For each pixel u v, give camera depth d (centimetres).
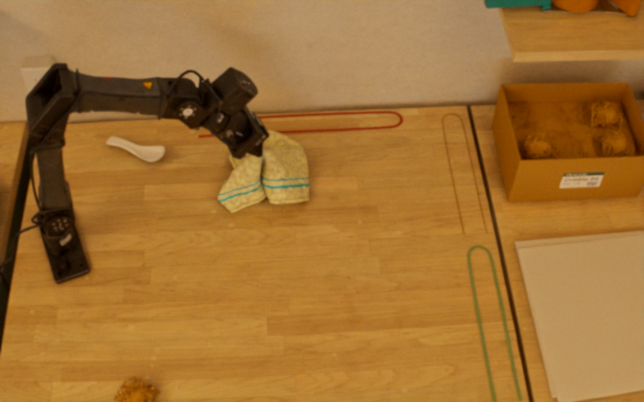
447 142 190.9
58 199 156.1
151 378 152.6
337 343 158.5
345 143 190.0
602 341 158.6
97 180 181.6
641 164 173.3
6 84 183.1
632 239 174.0
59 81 142.5
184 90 149.6
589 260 170.5
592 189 179.0
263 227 175.0
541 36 155.3
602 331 160.0
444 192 181.9
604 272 168.7
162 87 147.4
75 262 166.9
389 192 181.6
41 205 161.5
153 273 167.1
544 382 153.9
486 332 160.6
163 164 184.9
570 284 166.8
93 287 164.5
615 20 159.1
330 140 190.5
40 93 142.5
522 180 174.8
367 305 164.0
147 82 147.6
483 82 195.7
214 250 171.1
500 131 185.5
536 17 158.7
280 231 174.5
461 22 180.6
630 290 166.0
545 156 176.2
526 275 168.0
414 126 193.7
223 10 172.7
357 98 196.7
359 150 188.8
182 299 163.6
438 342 159.1
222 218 176.2
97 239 171.8
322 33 180.1
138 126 191.8
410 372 155.0
